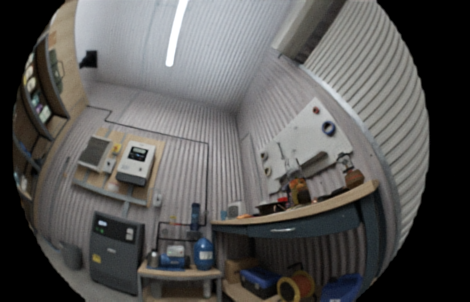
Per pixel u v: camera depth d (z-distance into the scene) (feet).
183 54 6.199
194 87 7.686
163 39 5.384
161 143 5.518
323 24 2.431
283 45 3.360
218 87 7.890
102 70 5.585
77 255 1.070
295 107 3.921
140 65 6.120
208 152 6.121
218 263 3.391
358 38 1.293
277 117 4.867
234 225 2.714
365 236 0.941
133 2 3.293
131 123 5.533
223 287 2.194
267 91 5.852
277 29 5.366
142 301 1.017
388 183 0.872
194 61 6.567
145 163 4.169
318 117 2.892
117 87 6.493
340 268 1.003
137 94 6.769
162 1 3.790
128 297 1.025
